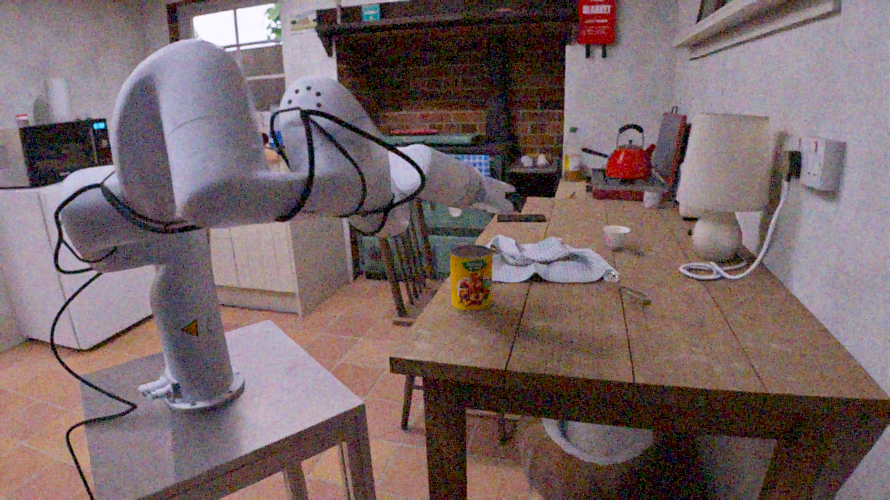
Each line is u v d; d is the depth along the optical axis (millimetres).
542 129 3118
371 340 2372
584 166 2551
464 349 735
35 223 2006
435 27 2499
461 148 2726
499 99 2985
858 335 668
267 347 870
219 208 384
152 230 448
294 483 1069
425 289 1788
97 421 643
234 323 2571
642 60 2311
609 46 2330
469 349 735
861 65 668
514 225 1437
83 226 479
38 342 2332
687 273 993
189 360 666
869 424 610
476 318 838
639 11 2241
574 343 743
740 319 799
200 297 657
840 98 742
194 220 394
